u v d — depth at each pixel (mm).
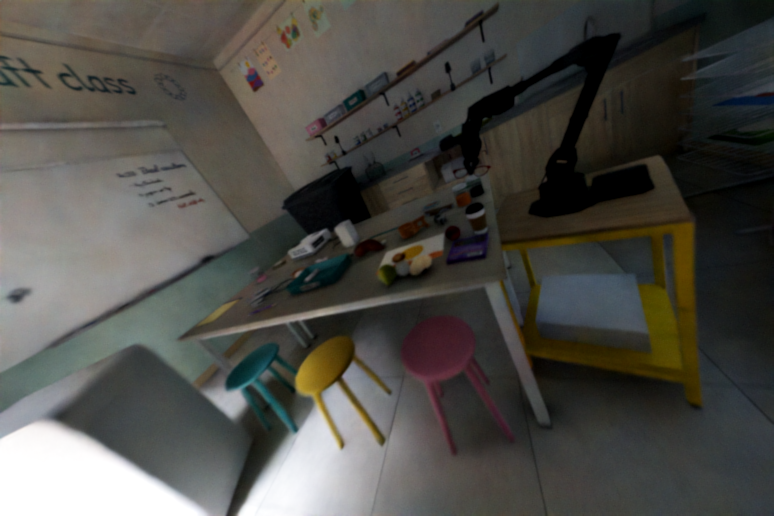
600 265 1540
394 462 1108
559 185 869
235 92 3608
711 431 835
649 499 772
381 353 1693
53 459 946
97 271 2099
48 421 904
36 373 1803
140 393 1139
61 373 1875
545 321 1068
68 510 1021
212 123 3236
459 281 726
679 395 926
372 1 2702
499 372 1229
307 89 3297
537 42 2501
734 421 837
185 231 2645
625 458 849
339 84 3156
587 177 1013
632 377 1014
